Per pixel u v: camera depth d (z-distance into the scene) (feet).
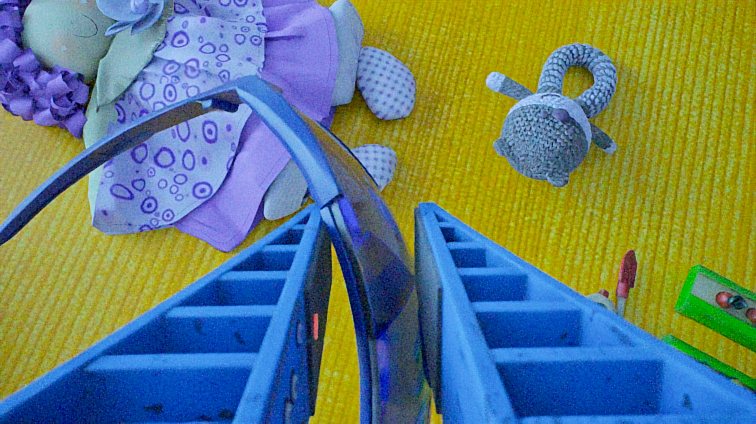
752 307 1.643
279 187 1.591
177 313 0.303
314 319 0.367
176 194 1.670
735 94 1.904
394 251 0.507
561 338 0.307
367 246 0.469
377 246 0.482
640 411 0.260
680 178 1.809
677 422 0.210
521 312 0.303
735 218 1.779
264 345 0.266
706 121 1.871
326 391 1.577
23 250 1.647
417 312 0.514
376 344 0.441
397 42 1.900
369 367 0.443
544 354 0.258
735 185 1.811
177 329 0.302
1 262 1.634
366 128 1.806
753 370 1.649
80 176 0.694
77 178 0.697
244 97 0.521
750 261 1.742
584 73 1.900
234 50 1.645
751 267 1.737
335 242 0.461
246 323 0.302
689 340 1.665
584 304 0.305
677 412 0.249
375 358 0.441
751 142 1.856
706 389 0.234
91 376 0.252
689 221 1.769
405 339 0.478
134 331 0.282
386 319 0.458
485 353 0.257
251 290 0.352
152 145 1.695
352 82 1.734
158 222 1.662
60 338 1.583
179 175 1.691
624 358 0.254
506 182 1.777
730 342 1.669
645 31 1.958
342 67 1.705
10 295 1.610
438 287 0.342
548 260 1.713
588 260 1.718
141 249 1.664
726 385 0.230
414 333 0.496
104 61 1.629
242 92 0.523
